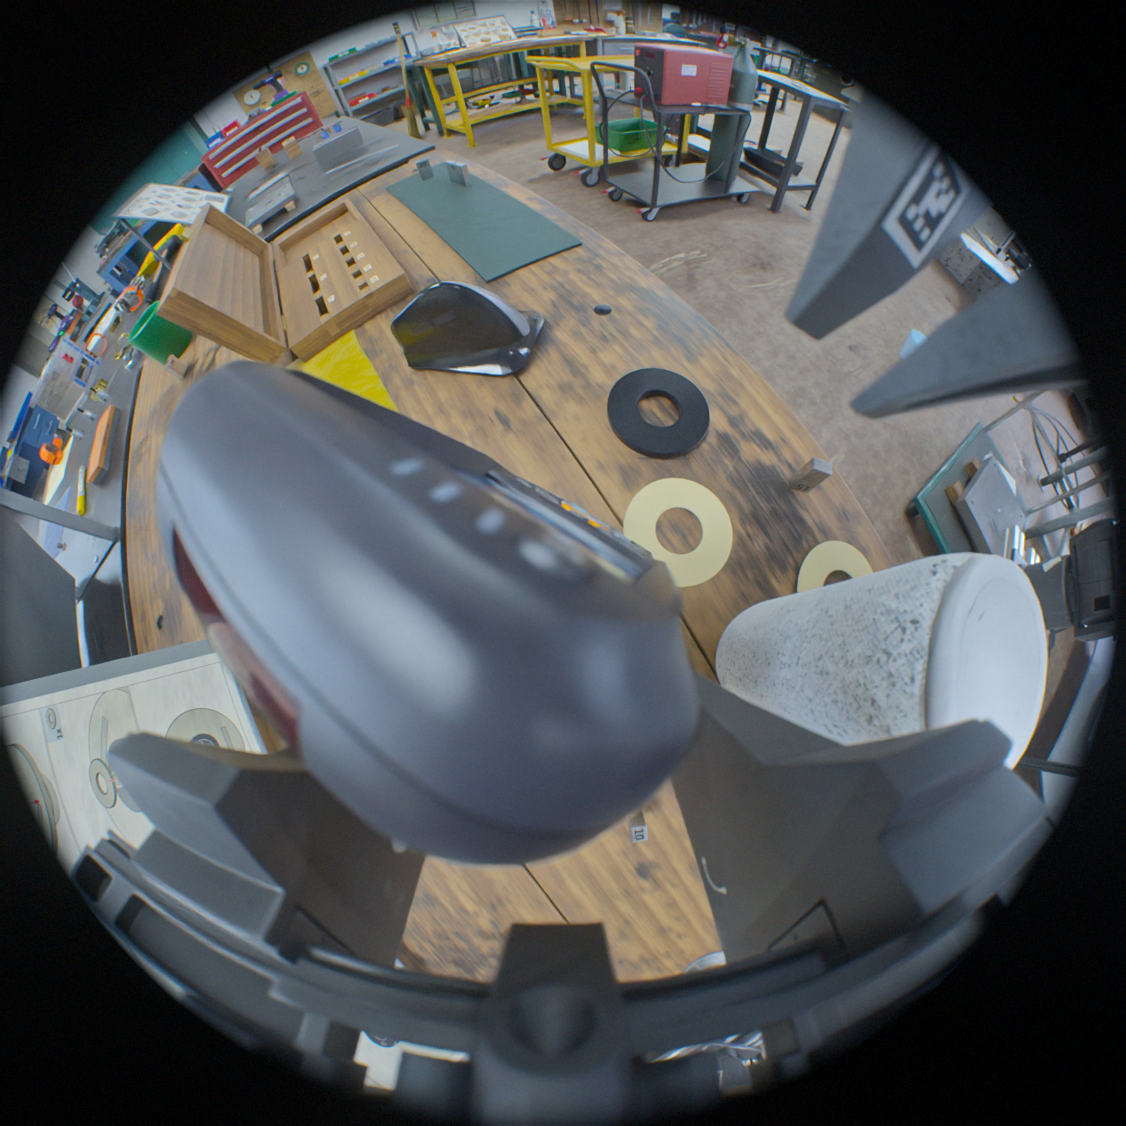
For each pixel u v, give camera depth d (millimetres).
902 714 64
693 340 270
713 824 58
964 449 840
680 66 580
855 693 82
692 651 226
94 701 141
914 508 919
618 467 254
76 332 1305
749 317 1196
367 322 313
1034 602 51
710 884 56
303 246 367
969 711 53
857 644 86
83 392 478
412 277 321
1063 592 115
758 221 1331
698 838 64
